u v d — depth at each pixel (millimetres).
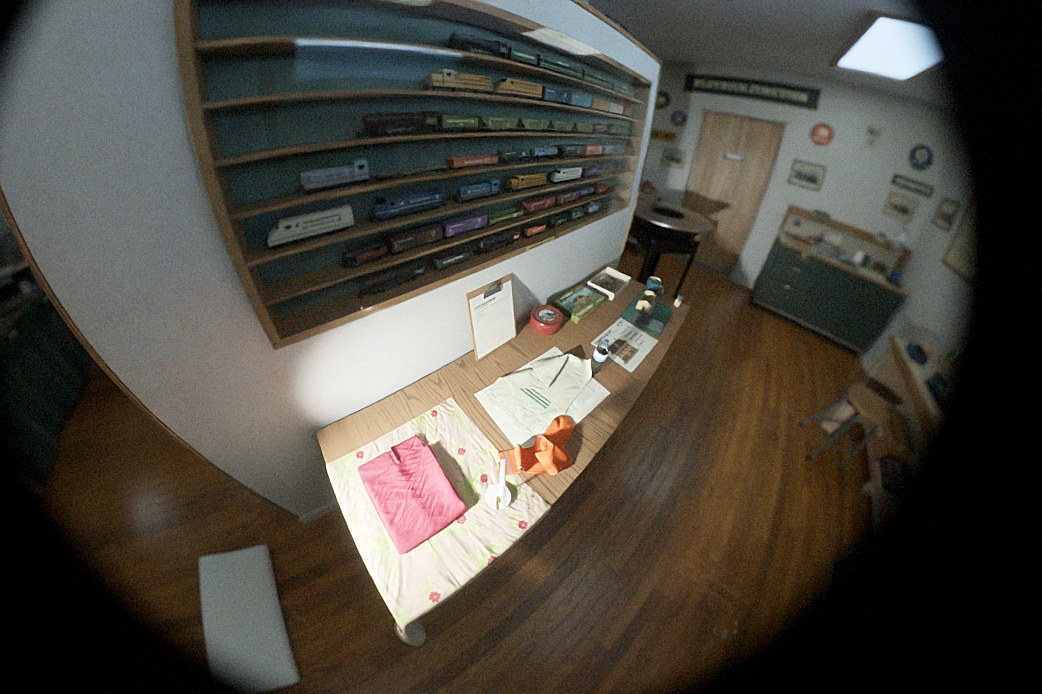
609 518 912
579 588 654
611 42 928
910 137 853
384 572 391
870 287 1211
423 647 469
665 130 2998
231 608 407
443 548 453
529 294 1217
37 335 746
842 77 1198
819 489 656
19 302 746
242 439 568
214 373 478
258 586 529
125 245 305
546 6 670
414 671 383
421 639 296
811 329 1747
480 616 586
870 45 632
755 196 2390
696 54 2113
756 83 1963
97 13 158
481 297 974
